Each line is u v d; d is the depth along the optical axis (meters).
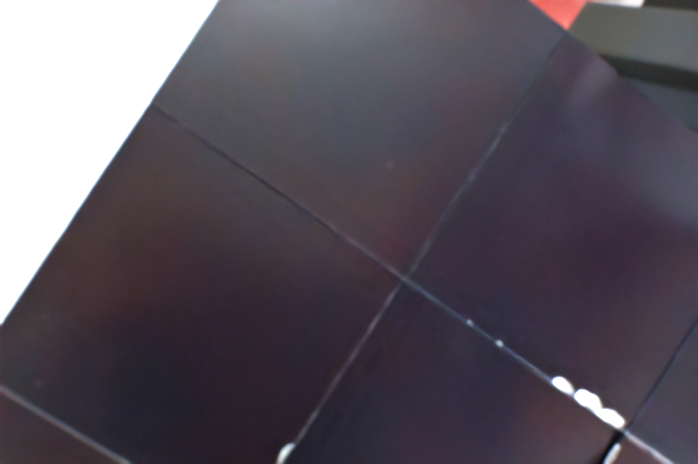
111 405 0.078
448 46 0.081
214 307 0.079
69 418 0.077
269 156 0.078
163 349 0.078
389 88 0.080
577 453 0.087
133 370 0.078
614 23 0.089
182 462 0.079
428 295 0.082
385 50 0.080
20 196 0.246
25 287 0.076
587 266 0.085
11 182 0.241
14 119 0.228
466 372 0.084
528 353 0.084
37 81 0.224
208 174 0.078
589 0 0.275
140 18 0.228
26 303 0.076
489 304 0.083
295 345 0.080
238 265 0.079
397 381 0.083
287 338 0.080
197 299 0.078
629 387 0.087
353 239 0.080
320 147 0.079
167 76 0.076
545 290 0.084
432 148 0.081
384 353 0.083
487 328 0.083
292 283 0.080
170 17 0.232
